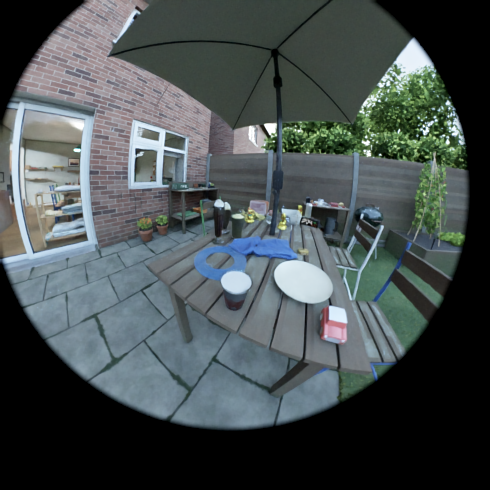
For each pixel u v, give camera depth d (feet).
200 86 3.060
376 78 1.356
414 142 4.220
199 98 3.510
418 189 3.139
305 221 3.356
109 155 4.420
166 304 2.560
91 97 3.076
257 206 4.611
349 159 5.684
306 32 1.404
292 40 1.766
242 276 1.059
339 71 1.902
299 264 1.558
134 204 5.826
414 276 1.940
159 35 1.352
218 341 1.766
